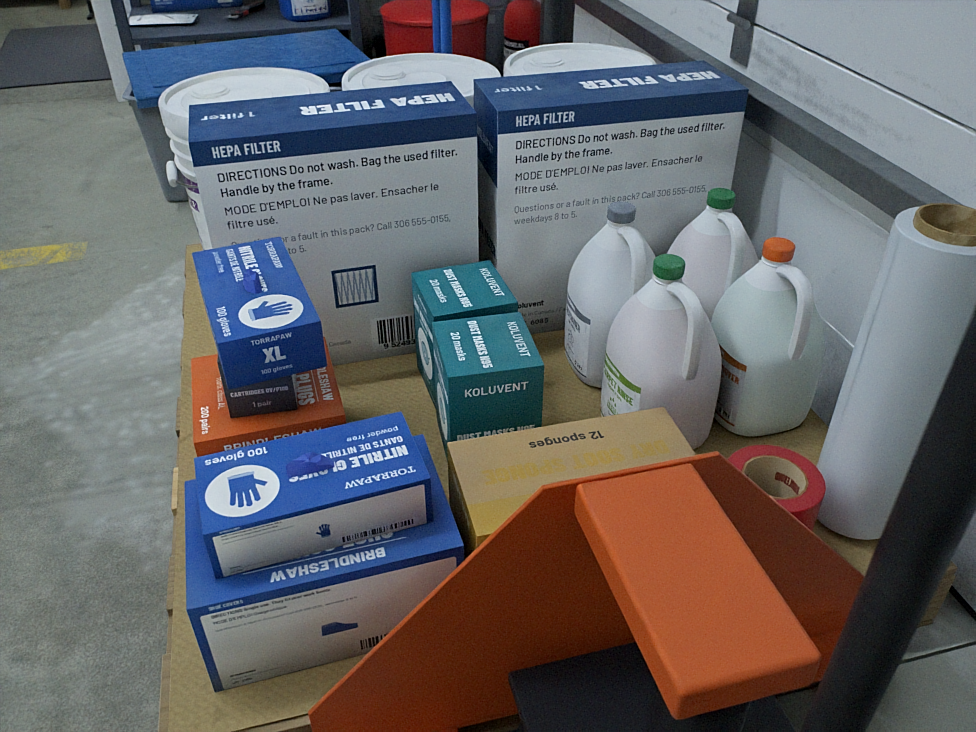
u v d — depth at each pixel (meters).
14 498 1.377
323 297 1.377
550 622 0.896
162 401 1.584
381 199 1.306
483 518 0.957
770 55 1.424
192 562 0.912
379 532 0.939
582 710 0.846
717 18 1.569
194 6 2.747
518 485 1.000
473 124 1.277
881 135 1.194
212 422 1.120
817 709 0.506
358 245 1.340
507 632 0.887
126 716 1.063
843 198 1.296
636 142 1.363
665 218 1.462
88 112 2.885
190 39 2.511
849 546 1.123
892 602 0.426
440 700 0.928
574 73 1.425
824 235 1.357
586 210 1.414
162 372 1.659
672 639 0.639
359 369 1.453
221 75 1.615
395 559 0.915
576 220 1.421
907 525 0.401
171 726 0.917
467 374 1.122
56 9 4.079
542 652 0.925
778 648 0.632
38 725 1.053
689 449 1.051
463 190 1.336
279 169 1.234
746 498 0.860
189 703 0.940
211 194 1.227
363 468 0.931
